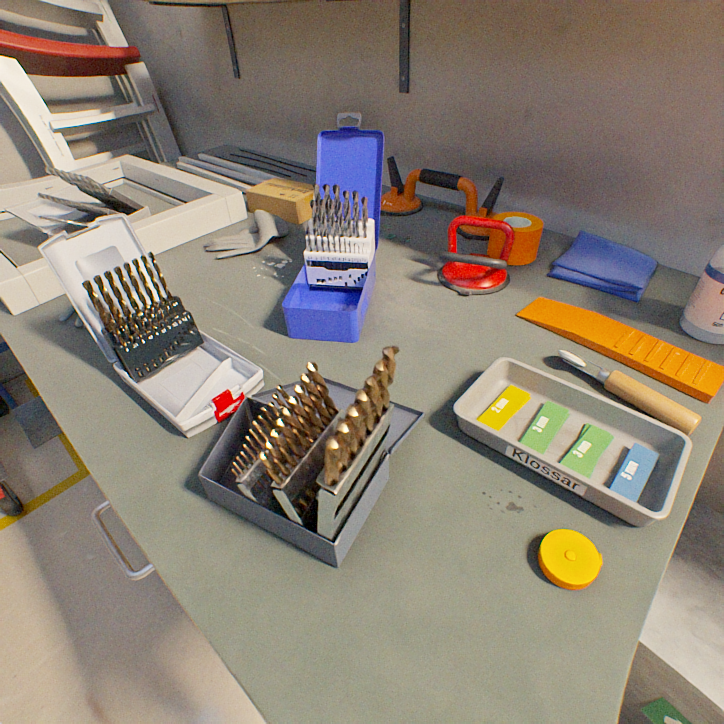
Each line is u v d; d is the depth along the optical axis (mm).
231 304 713
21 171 1607
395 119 1014
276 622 349
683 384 515
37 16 1452
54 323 696
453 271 725
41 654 1105
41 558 1286
